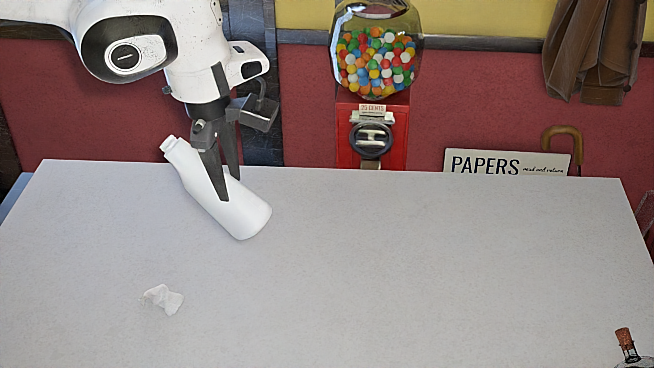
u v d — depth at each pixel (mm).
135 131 2200
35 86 2143
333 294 1367
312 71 1950
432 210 1553
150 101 2129
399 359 1246
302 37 1884
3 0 889
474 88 1926
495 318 1315
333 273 1410
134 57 868
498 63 1875
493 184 1619
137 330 1306
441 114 1985
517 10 1785
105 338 1293
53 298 1371
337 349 1265
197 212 1560
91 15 859
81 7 887
